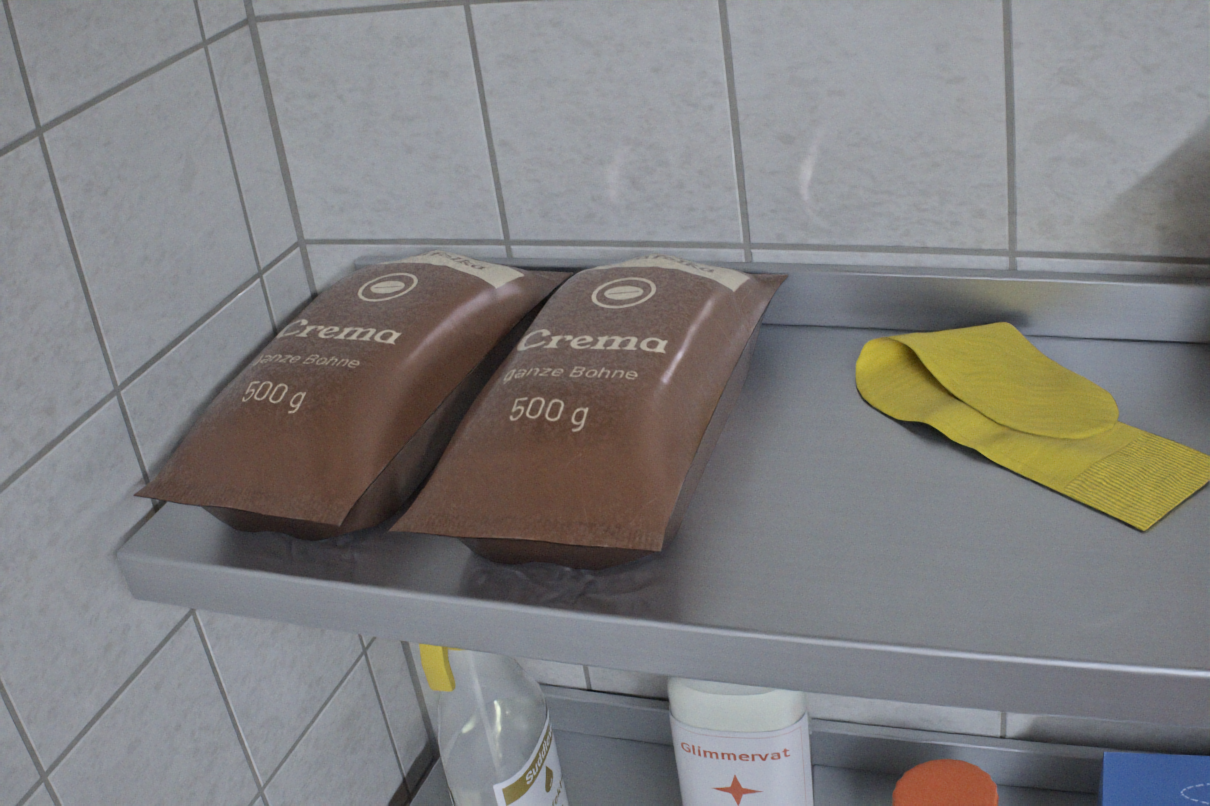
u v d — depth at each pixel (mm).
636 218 801
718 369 655
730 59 735
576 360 622
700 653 563
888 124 724
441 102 804
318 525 627
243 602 642
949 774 788
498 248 842
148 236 743
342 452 616
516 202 822
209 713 815
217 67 790
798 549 594
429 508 587
